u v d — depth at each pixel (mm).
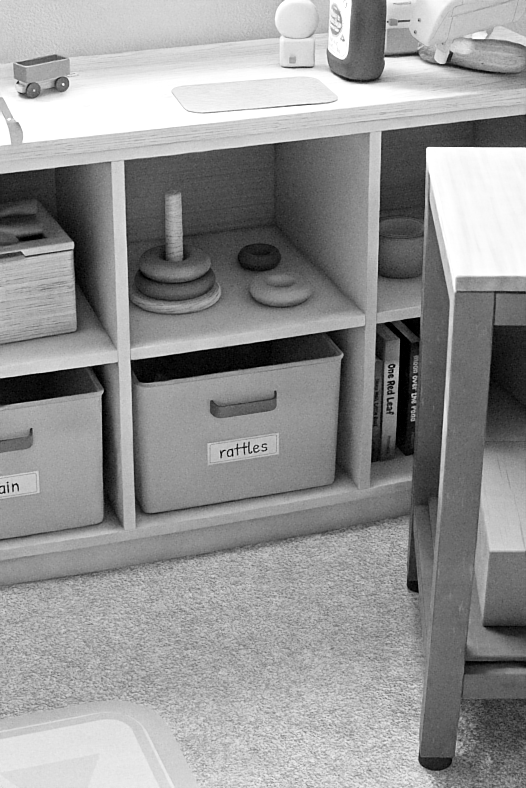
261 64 2038
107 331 1901
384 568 1918
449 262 1420
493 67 1929
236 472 1968
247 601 1865
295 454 1981
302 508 1981
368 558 1943
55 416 1877
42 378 2186
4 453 1874
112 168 1784
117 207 1799
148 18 2146
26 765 1563
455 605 1459
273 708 1652
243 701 1668
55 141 1752
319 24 2210
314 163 2055
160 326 1915
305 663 1731
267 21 2190
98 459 1912
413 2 2031
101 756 1574
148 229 2206
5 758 1575
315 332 1910
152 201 2196
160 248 2013
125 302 1836
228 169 2210
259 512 1966
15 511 1903
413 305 1940
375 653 1741
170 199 1955
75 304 1898
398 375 2032
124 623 1831
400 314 1933
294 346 2145
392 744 1575
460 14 1910
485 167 1647
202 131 1791
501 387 2258
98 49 2142
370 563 1932
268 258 2070
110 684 1712
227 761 1567
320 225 2055
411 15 2033
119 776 1540
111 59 2096
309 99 1857
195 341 1873
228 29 2179
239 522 1978
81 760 1569
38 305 1880
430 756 1519
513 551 1512
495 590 1528
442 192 1575
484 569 1551
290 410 1958
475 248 1420
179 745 1598
